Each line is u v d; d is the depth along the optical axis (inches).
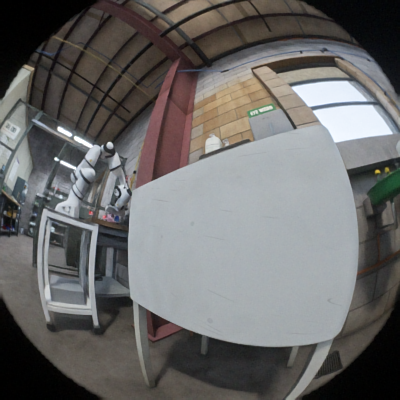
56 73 46.01
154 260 10.71
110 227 40.63
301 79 34.56
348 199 4.28
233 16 39.16
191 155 52.95
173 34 62.31
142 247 12.10
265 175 7.40
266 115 32.35
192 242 9.05
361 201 16.13
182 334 26.61
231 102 50.90
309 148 6.07
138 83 107.92
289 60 34.65
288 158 6.77
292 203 6.15
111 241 42.82
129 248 13.49
